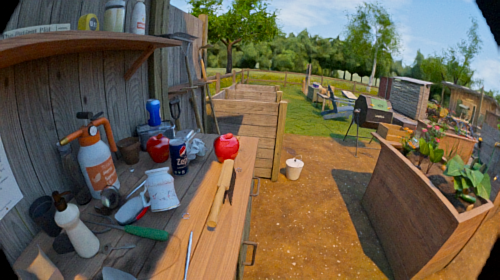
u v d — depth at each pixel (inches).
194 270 12.20
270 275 42.07
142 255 12.53
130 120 29.59
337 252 47.72
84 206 15.95
